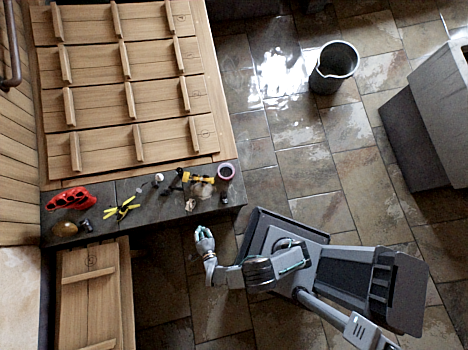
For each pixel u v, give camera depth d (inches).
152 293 70.12
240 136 82.62
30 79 60.23
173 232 74.08
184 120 59.99
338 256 48.02
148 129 58.89
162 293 70.25
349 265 43.43
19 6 63.79
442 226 79.43
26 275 48.68
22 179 50.85
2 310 43.38
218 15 89.93
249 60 89.49
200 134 59.46
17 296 46.31
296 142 83.23
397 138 81.79
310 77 86.96
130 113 58.11
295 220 70.10
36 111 58.81
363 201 79.85
